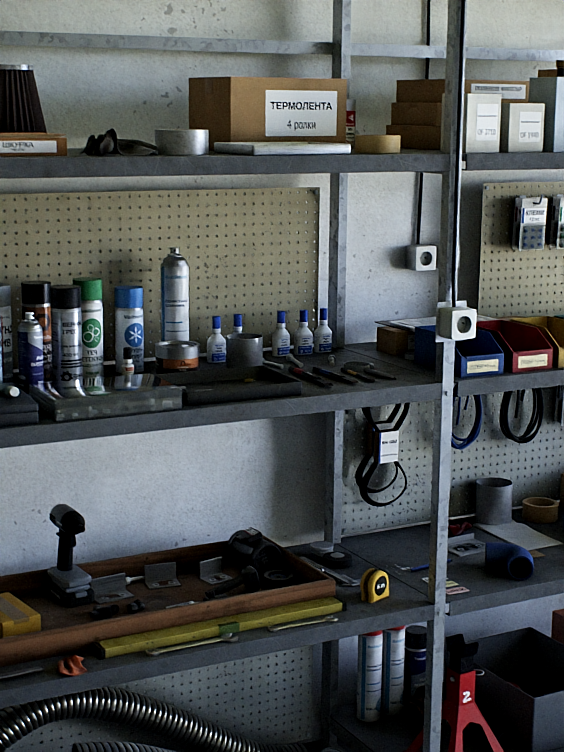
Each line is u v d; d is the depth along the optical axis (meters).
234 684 3.478
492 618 3.963
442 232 2.930
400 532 3.609
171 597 3.095
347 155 2.759
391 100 3.472
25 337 2.765
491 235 3.602
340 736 3.560
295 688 3.572
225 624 2.904
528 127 3.014
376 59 3.429
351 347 3.408
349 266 3.505
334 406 2.857
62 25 3.029
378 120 3.465
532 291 3.704
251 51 3.184
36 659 2.757
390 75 3.457
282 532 3.559
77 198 3.120
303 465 3.551
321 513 3.606
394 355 3.303
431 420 3.621
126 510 3.329
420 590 3.177
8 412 2.536
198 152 2.673
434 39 3.500
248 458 3.467
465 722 3.306
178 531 3.410
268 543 3.234
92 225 3.064
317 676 3.700
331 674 3.585
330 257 3.380
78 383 2.860
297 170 2.711
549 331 3.369
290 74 3.321
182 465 3.380
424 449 3.628
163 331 3.111
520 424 3.771
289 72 3.319
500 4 3.577
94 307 2.948
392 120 3.295
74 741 3.287
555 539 3.563
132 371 2.932
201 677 3.426
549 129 3.062
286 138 2.930
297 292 3.353
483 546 3.485
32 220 2.995
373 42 3.416
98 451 3.264
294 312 3.358
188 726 3.335
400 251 3.571
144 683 3.351
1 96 2.669
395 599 3.118
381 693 3.612
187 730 3.332
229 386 2.907
